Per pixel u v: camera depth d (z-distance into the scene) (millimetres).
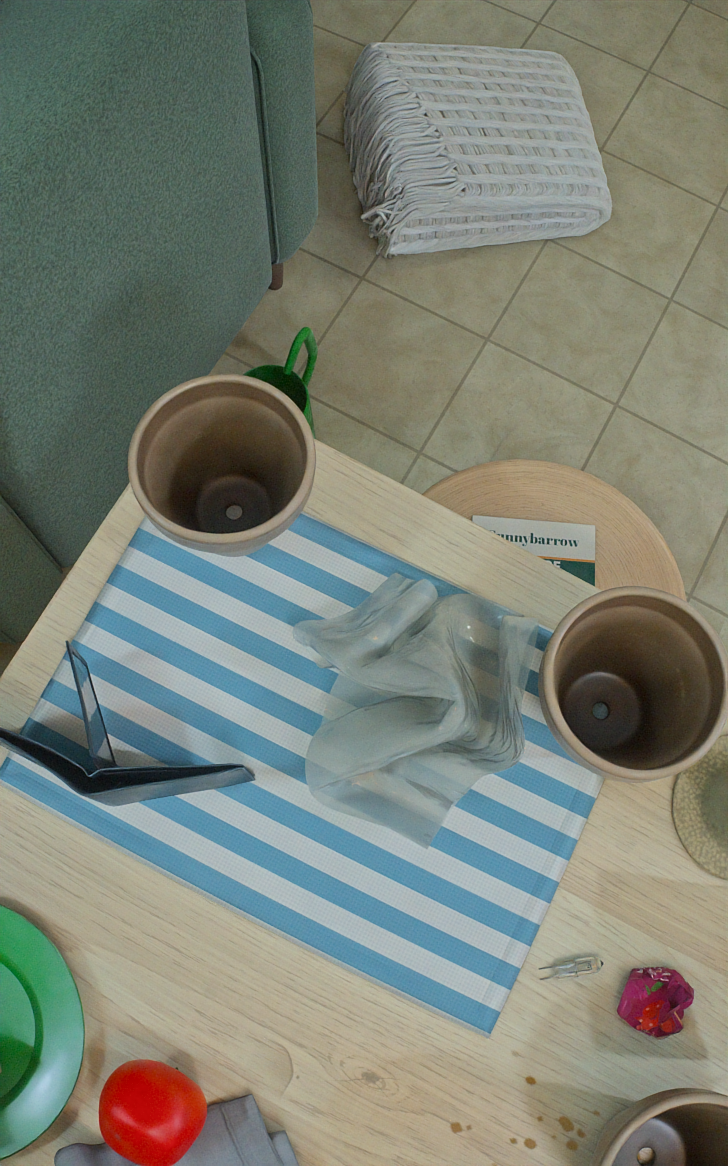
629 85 1758
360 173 1608
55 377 991
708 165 1708
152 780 638
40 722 658
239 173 1130
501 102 1549
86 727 595
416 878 635
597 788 653
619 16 1811
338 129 1709
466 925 626
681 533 1501
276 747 657
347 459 720
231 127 1055
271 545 698
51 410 1014
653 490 1520
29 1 798
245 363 1568
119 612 682
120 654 673
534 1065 603
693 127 1733
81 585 689
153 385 1214
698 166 1706
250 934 624
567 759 659
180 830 640
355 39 1775
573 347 1589
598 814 650
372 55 1563
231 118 1044
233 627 680
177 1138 539
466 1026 608
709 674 593
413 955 620
